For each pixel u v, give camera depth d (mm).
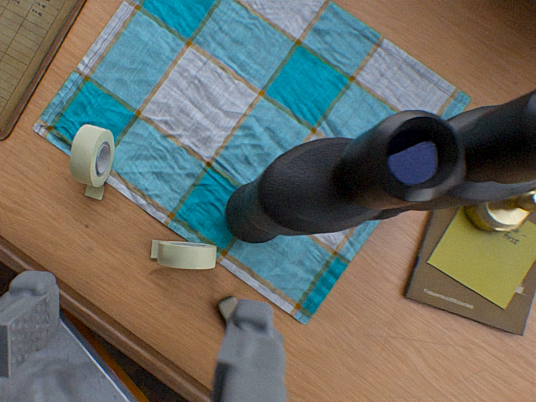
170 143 298
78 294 288
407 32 298
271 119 297
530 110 116
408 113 116
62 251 298
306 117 296
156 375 268
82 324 332
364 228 292
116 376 310
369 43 297
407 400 288
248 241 277
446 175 115
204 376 292
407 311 291
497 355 288
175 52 300
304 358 291
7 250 275
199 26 301
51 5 300
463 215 286
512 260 284
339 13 299
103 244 297
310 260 292
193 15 301
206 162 297
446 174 115
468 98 294
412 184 119
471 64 296
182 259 240
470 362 288
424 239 288
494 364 288
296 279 292
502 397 287
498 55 296
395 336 290
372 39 297
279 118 297
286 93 297
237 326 109
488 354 288
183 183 297
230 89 298
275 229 181
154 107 299
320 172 156
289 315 292
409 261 292
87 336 323
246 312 109
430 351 289
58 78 303
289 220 158
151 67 300
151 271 296
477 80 296
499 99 295
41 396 298
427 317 290
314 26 299
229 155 297
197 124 298
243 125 297
